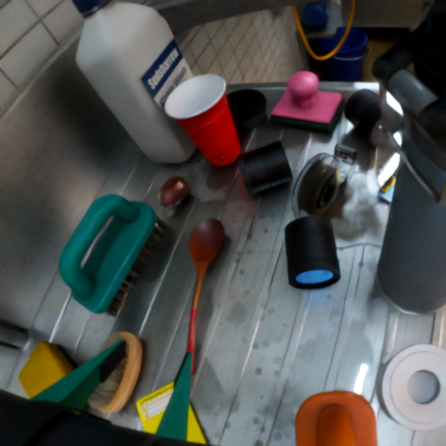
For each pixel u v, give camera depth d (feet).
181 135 1.371
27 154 1.198
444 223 0.438
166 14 1.520
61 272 1.012
